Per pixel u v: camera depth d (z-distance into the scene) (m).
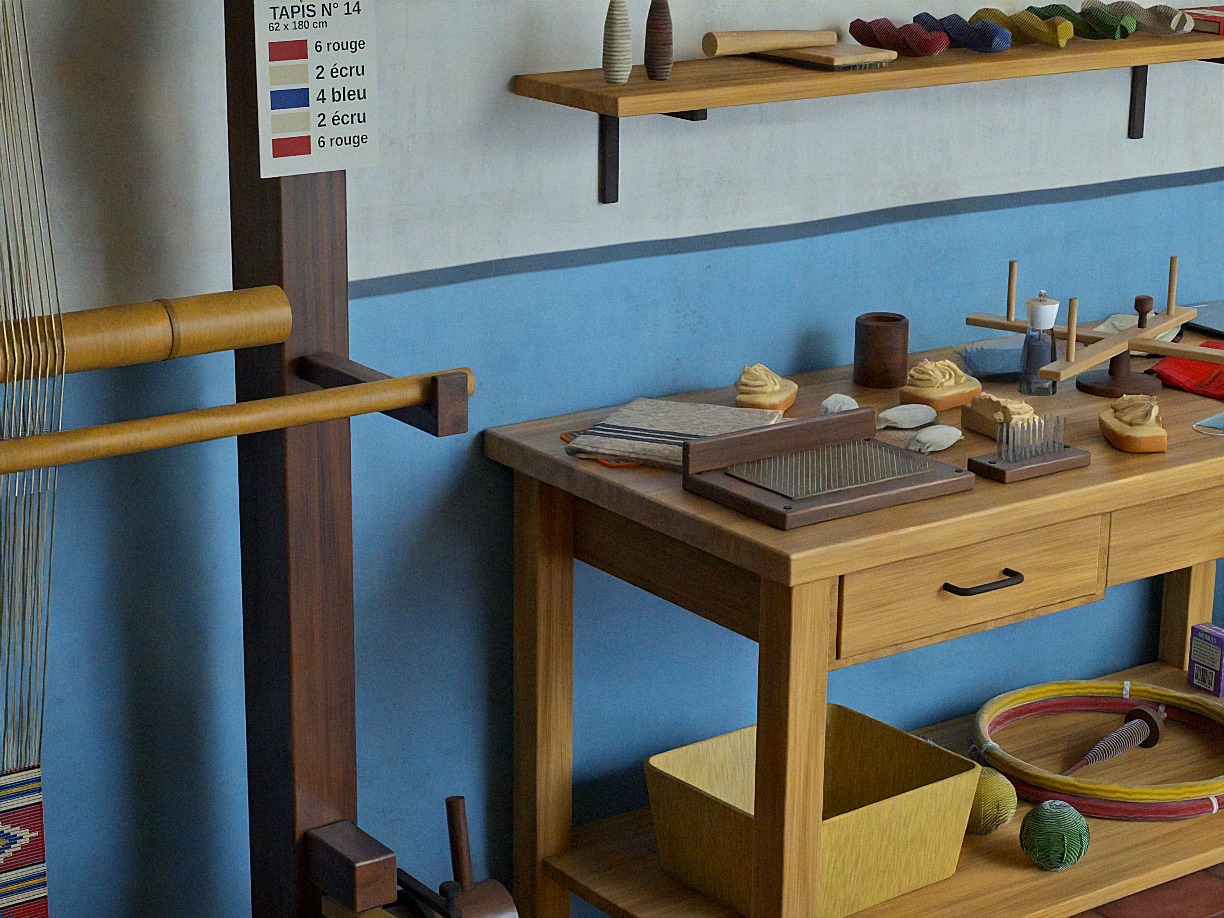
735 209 3.575
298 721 3.054
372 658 3.396
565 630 3.459
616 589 3.611
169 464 3.151
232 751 3.302
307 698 3.053
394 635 3.408
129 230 3.046
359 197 3.218
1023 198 3.896
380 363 3.294
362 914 3.055
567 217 3.411
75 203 2.998
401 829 3.490
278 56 2.813
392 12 3.184
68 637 3.126
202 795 3.292
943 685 4.046
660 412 3.413
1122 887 3.480
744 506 3.050
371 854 3.033
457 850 3.182
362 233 3.233
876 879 3.376
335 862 3.044
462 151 3.291
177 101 3.043
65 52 2.947
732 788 3.556
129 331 2.542
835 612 3.030
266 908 3.183
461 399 2.726
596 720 3.646
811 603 2.990
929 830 3.412
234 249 2.977
